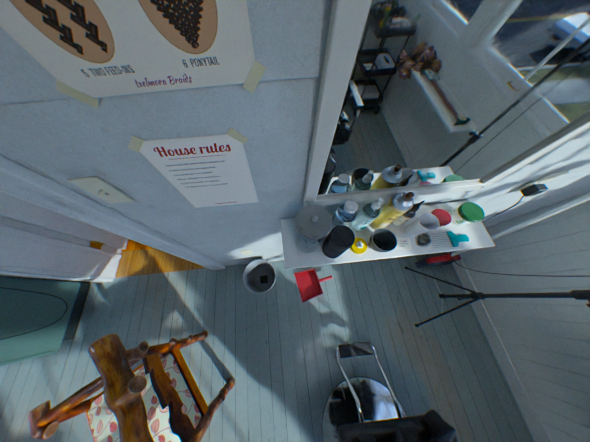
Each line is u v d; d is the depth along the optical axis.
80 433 1.183
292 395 1.235
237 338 1.372
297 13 0.220
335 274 1.539
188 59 0.244
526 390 1.144
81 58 0.232
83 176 0.428
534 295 0.810
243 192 0.553
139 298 1.498
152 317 1.441
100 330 1.413
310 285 1.506
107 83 0.260
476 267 1.371
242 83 0.286
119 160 0.399
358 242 0.690
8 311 1.076
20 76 0.245
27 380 1.299
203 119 0.329
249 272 1.404
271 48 0.246
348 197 0.606
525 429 1.145
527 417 1.145
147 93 0.286
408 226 0.716
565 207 0.792
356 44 0.229
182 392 0.879
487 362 1.282
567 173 0.658
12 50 0.223
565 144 0.510
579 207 0.871
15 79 0.247
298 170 0.495
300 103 0.322
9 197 0.971
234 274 1.557
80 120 0.310
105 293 1.520
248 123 0.344
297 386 1.253
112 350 0.621
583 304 0.888
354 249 0.687
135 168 0.423
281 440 1.150
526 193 0.715
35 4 0.189
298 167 0.485
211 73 0.261
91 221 0.587
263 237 0.984
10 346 1.070
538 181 0.679
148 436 0.548
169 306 1.470
